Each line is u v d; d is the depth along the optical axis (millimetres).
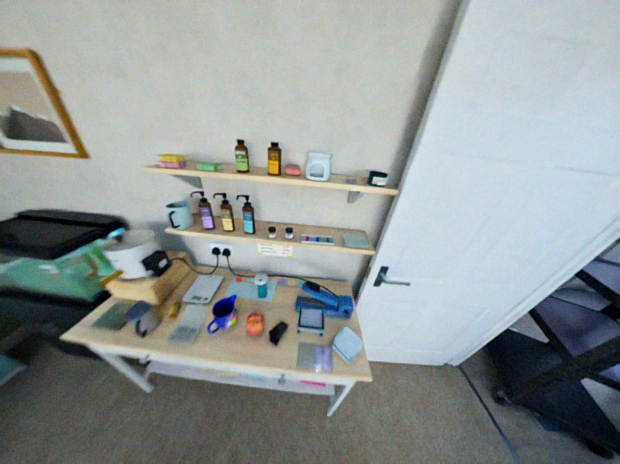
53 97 622
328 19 497
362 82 571
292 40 527
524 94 444
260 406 1026
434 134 511
